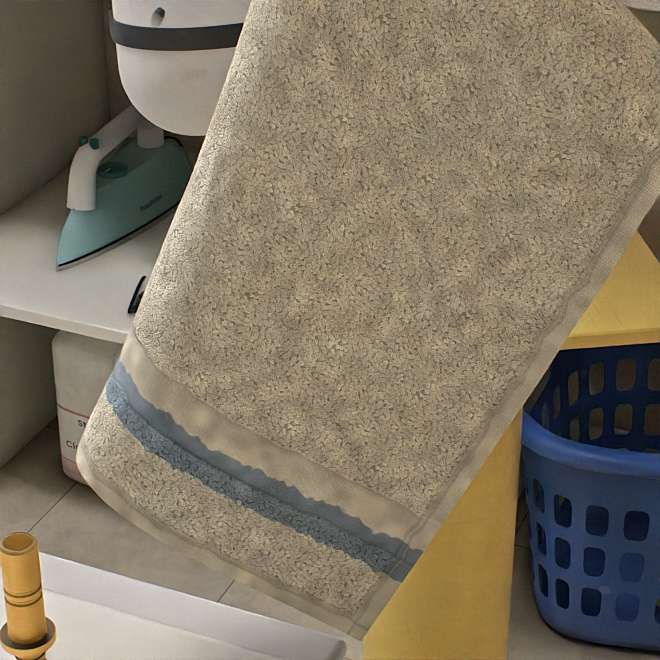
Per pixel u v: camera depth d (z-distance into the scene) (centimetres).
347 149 60.7
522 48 57.3
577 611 212.0
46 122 243.4
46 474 249.6
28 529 238.1
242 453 66.1
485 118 58.9
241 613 76.0
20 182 240.3
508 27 57.2
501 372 64.0
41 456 253.6
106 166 230.9
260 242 62.4
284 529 67.8
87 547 234.4
